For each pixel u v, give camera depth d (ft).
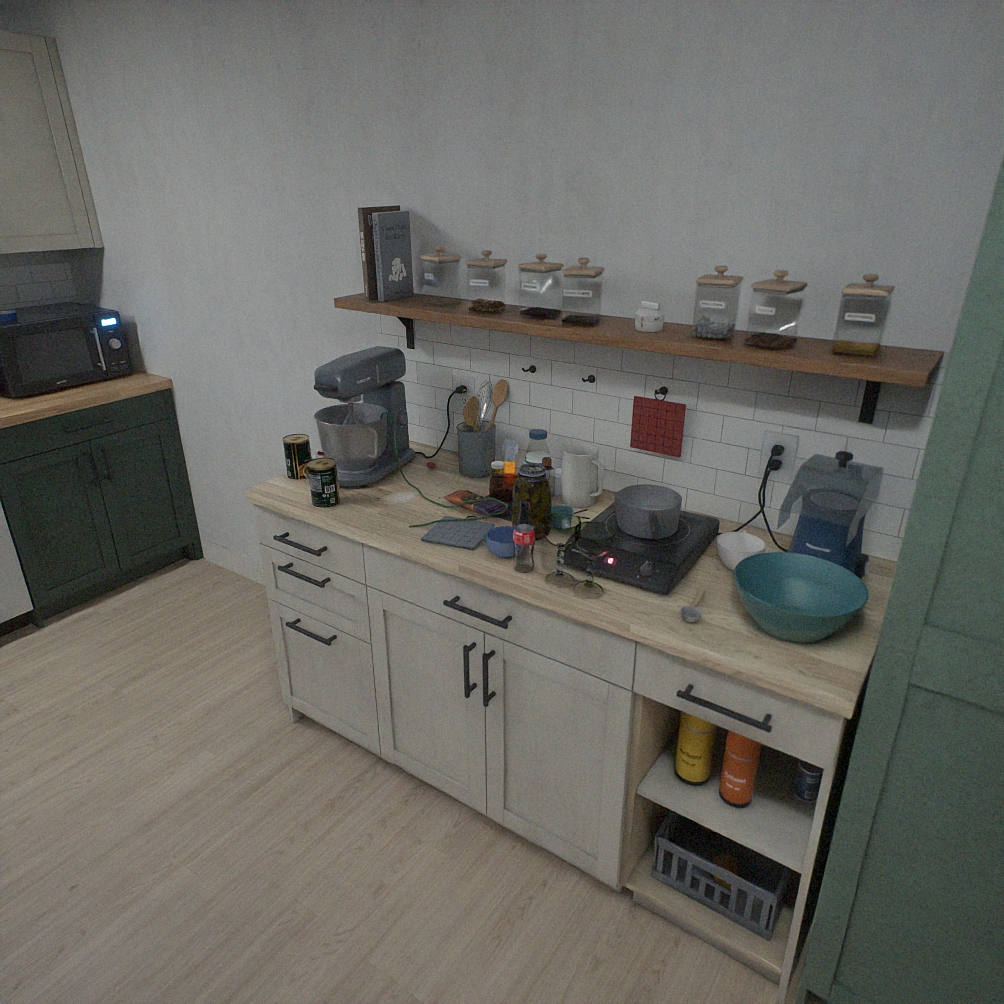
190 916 6.528
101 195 10.494
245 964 6.142
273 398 9.899
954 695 4.258
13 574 9.998
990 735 4.250
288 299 9.073
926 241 5.210
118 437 10.711
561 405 7.313
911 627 4.259
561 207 6.643
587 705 5.852
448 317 6.861
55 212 10.309
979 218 5.009
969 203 5.011
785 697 4.795
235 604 11.049
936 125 4.973
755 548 5.967
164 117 9.207
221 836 7.275
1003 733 4.207
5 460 9.594
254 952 6.230
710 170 5.837
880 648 4.401
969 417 3.745
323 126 7.858
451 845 7.152
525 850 7.099
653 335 5.937
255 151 8.537
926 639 4.236
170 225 9.866
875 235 5.365
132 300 10.964
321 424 7.224
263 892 6.723
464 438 7.479
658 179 6.083
